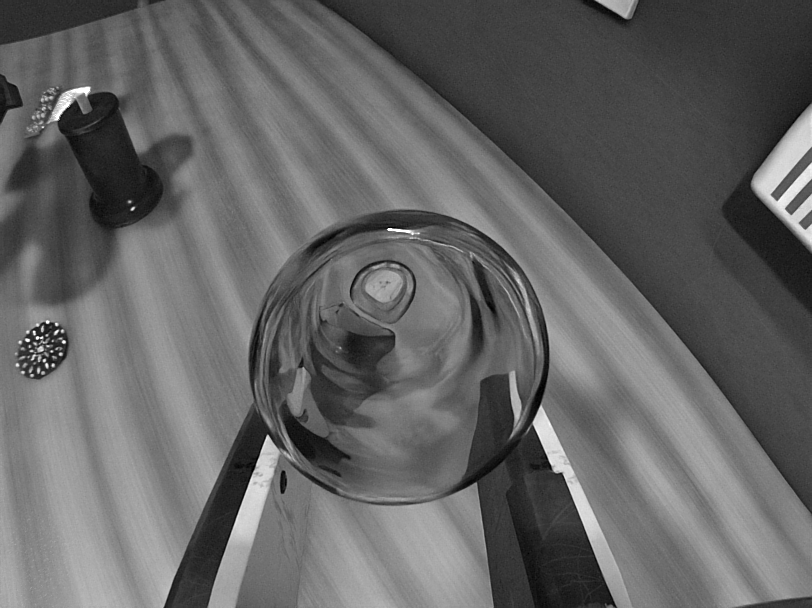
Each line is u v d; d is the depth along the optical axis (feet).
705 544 0.834
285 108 1.462
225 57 1.643
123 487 0.807
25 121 1.397
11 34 2.347
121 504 0.789
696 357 1.090
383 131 1.428
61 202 1.183
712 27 0.680
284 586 0.206
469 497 0.872
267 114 1.439
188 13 1.898
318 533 0.812
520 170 1.387
